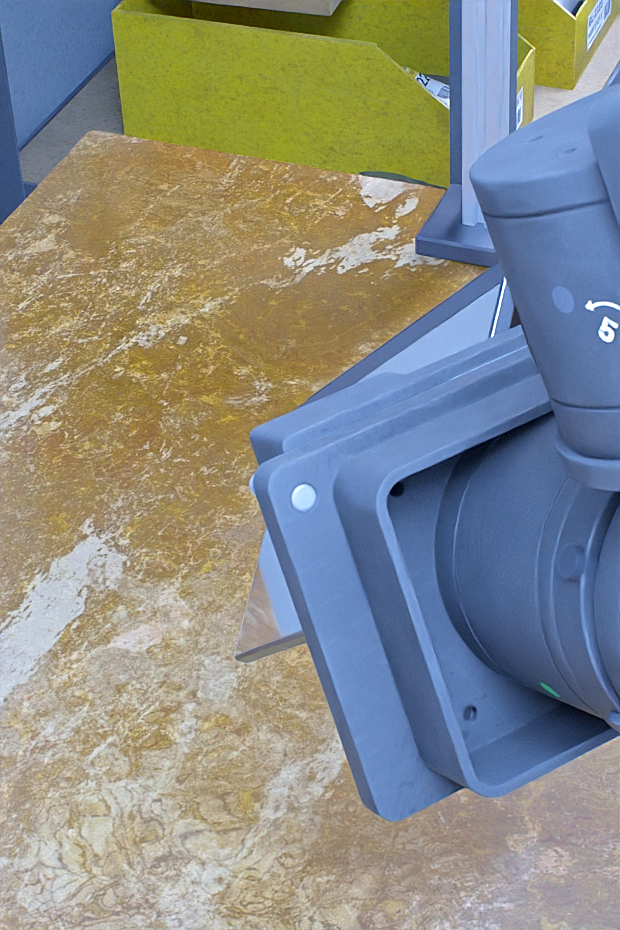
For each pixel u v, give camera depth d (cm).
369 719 39.6
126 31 172.9
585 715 40.5
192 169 127.8
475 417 38.7
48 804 89.0
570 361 31.2
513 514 37.3
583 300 30.4
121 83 176.0
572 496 35.9
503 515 37.5
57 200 125.8
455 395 39.5
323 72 168.7
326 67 168.4
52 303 117.5
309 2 169.5
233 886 85.1
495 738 40.7
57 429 108.7
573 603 35.3
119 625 97.2
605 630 34.4
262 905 84.3
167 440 107.6
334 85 169.1
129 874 85.8
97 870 86.1
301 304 116.4
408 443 38.5
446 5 178.2
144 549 101.2
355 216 123.0
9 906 84.9
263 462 41.5
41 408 110.1
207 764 90.3
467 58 113.4
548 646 36.5
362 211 123.3
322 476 38.7
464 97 114.8
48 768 90.5
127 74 175.3
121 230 122.9
